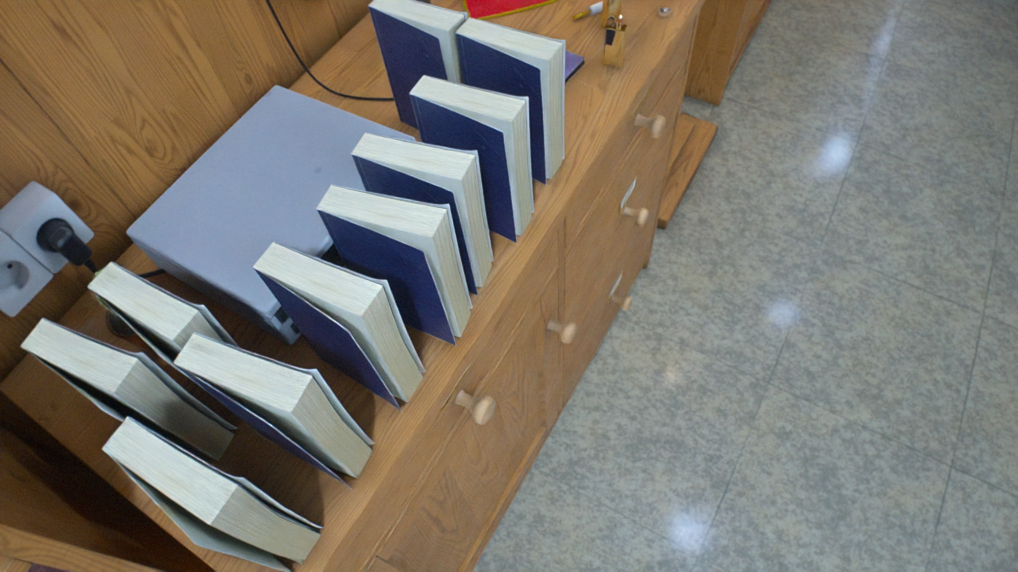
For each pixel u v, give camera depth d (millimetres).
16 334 690
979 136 1865
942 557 1262
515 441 1168
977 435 1390
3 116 587
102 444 631
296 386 454
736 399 1490
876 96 1982
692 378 1527
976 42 2095
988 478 1337
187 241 661
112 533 601
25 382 677
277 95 773
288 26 870
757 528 1333
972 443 1381
